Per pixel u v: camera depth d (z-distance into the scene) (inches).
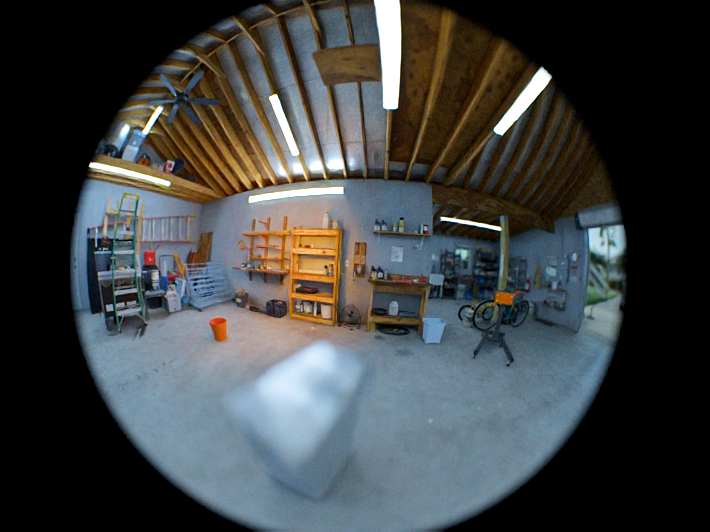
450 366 59.99
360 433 30.50
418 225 107.20
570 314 49.76
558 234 71.83
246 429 9.92
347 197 114.74
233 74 32.52
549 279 87.46
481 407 30.73
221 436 18.48
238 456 14.88
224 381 40.29
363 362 21.80
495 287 178.50
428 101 36.11
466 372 52.90
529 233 120.95
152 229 80.75
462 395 39.84
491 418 24.06
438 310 152.42
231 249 136.47
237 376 45.52
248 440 8.86
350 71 30.58
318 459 9.67
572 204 43.44
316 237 120.29
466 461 13.21
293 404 12.57
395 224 105.71
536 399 19.08
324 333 96.96
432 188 103.52
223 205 137.32
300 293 111.70
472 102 26.74
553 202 62.92
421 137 56.46
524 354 50.25
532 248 117.12
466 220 167.58
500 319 68.12
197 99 29.61
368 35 20.68
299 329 98.76
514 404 24.17
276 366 58.27
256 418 9.49
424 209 105.68
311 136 87.13
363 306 116.89
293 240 110.74
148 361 25.77
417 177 108.26
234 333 77.61
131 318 40.18
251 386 42.83
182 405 20.45
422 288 95.64
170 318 66.99
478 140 48.22
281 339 82.53
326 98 61.05
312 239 120.91
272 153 99.56
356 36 21.88
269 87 49.63
